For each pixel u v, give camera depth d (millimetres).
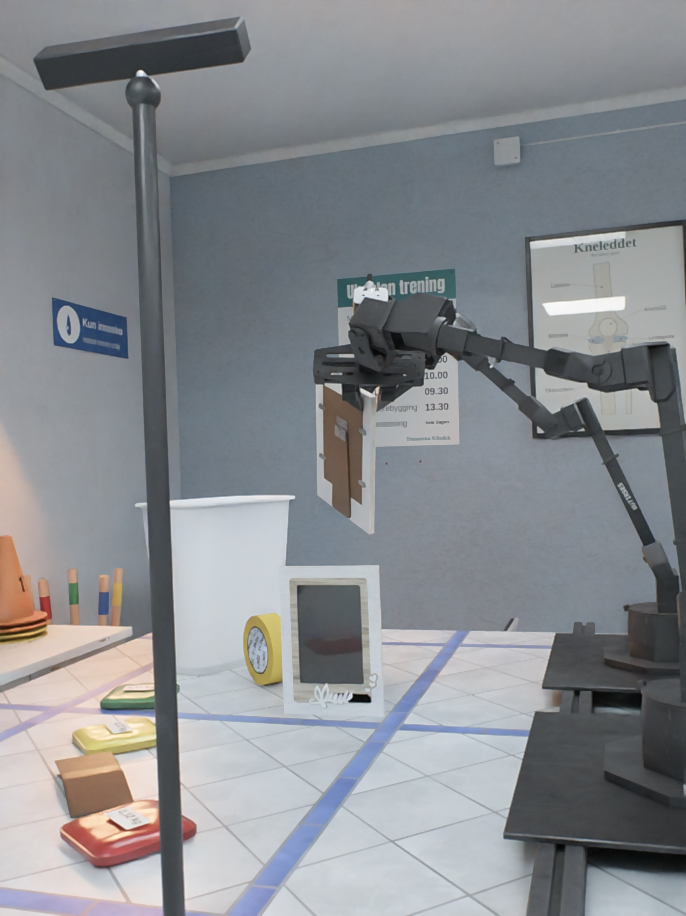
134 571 2917
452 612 2944
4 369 2334
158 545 674
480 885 773
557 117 2813
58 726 1306
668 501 2733
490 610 2905
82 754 1172
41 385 2482
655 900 735
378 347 1097
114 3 2085
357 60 2431
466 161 2912
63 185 2615
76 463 2628
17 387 2382
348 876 799
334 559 3068
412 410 2976
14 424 2365
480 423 2908
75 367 2641
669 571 1342
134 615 2907
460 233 2921
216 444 3201
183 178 3229
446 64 2476
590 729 1052
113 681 1572
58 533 2532
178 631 1585
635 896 743
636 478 2761
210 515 1573
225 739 1214
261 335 3142
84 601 2641
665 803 821
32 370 2446
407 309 1041
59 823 944
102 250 2803
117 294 2878
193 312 3223
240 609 1633
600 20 2255
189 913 743
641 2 2172
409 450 2982
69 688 1533
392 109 2780
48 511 2491
